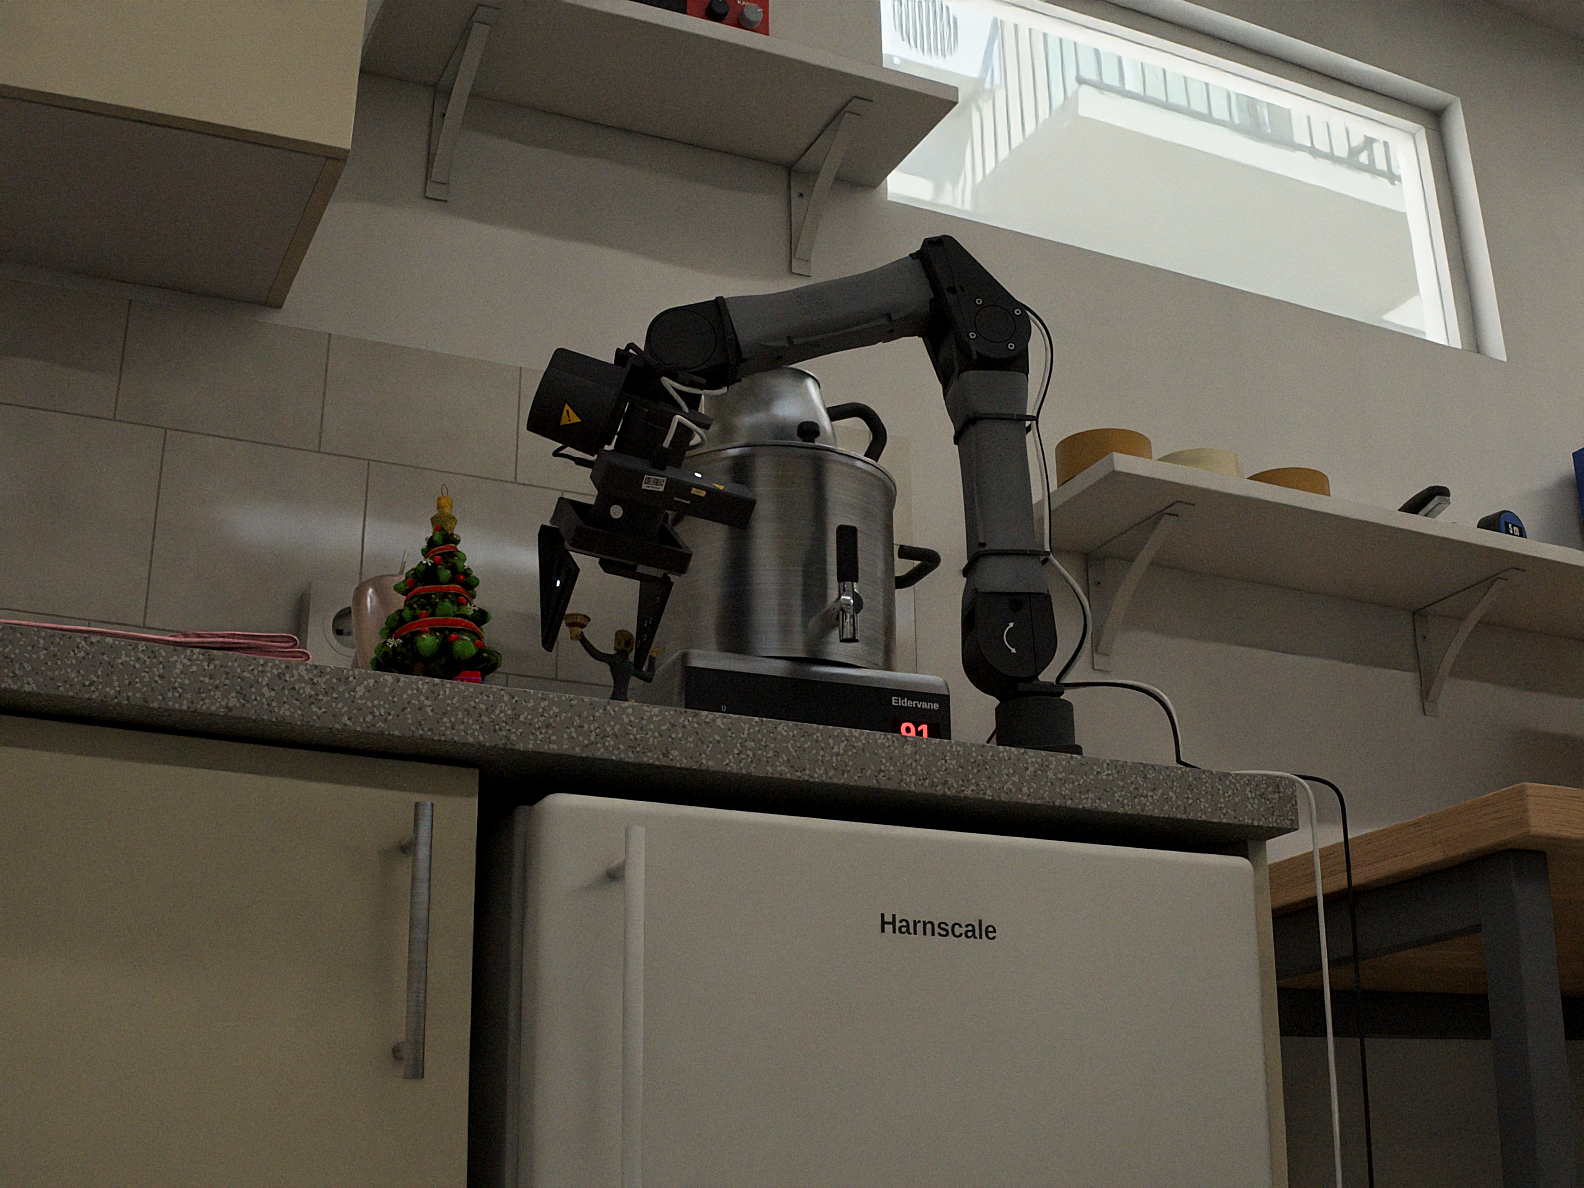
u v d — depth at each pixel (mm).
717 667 1613
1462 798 2345
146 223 1710
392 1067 1146
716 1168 1163
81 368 1763
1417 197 2774
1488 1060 2239
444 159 1982
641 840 1162
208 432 1799
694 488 1452
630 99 2055
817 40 2274
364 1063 1140
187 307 1835
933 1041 1252
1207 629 2249
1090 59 2565
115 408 1766
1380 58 2728
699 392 1528
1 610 1665
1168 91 2611
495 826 1287
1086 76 2551
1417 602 2366
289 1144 1106
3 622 1093
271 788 1167
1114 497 2040
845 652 1666
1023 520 1522
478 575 1874
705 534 1696
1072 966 1314
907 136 2129
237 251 1764
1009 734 1471
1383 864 1480
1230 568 2247
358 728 1161
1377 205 2727
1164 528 2086
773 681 1626
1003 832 1436
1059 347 2284
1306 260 2623
